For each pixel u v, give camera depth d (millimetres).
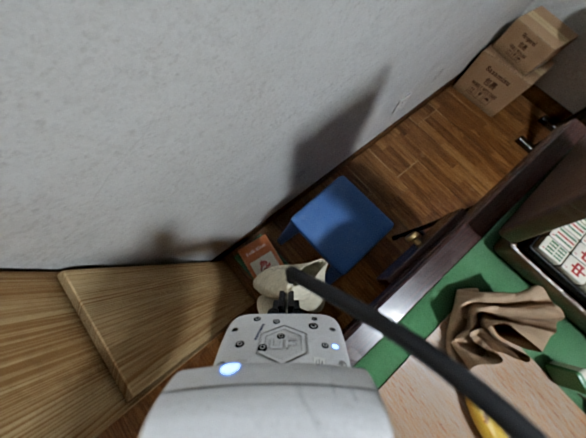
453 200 1225
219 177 532
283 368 61
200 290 722
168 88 290
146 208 447
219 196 604
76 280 401
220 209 671
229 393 53
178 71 282
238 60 325
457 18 711
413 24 564
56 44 197
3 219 284
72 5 186
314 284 57
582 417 314
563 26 1067
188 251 764
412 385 318
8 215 284
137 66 249
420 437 302
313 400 52
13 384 254
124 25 216
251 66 347
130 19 216
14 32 177
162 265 646
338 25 399
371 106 823
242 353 143
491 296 306
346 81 568
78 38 203
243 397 52
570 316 341
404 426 305
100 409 312
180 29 248
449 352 323
